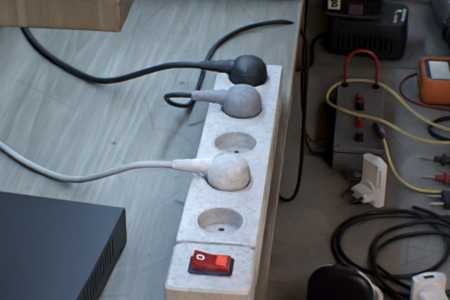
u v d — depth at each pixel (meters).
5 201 1.045
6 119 1.242
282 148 1.193
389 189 1.671
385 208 1.631
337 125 1.742
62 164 1.167
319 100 1.888
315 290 1.387
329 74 1.962
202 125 1.231
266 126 1.141
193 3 1.486
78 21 0.707
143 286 1.004
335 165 1.706
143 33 1.414
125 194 1.123
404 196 1.656
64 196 1.120
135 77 1.255
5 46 1.385
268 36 1.407
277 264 1.524
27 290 0.939
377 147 1.689
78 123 1.235
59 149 1.191
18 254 0.979
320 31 2.098
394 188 1.674
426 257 1.537
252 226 1.001
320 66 1.986
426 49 2.039
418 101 1.885
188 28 1.425
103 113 1.252
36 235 1.002
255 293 0.997
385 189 1.671
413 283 1.392
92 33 1.414
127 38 1.403
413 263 1.526
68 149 1.191
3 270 0.961
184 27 1.428
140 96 1.284
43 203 1.042
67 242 0.993
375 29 1.977
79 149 1.191
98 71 1.332
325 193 1.663
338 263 1.383
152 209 1.102
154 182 1.140
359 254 1.542
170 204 1.108
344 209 1.629
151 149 1.191
